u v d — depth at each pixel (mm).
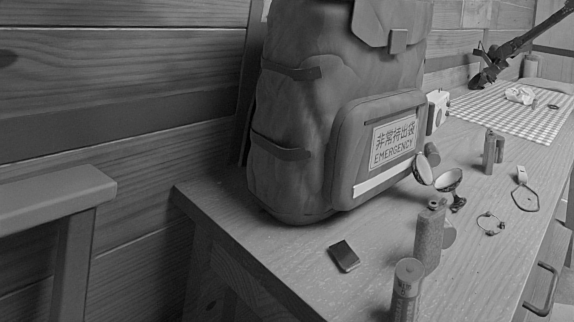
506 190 664
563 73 2555
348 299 382
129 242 516
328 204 481
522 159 819
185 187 548
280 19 512
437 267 445
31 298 430
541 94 1563
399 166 566
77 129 451
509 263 468
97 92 467
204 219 494
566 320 1224
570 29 2558
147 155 524
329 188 471
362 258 445
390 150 541
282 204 468
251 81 658
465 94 1390
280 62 502
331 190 469
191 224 590
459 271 443
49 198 366
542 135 1004
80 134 454
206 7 578
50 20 422
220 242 468
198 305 538
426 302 390
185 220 580
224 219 486
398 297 350
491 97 1382
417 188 631
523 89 1425
